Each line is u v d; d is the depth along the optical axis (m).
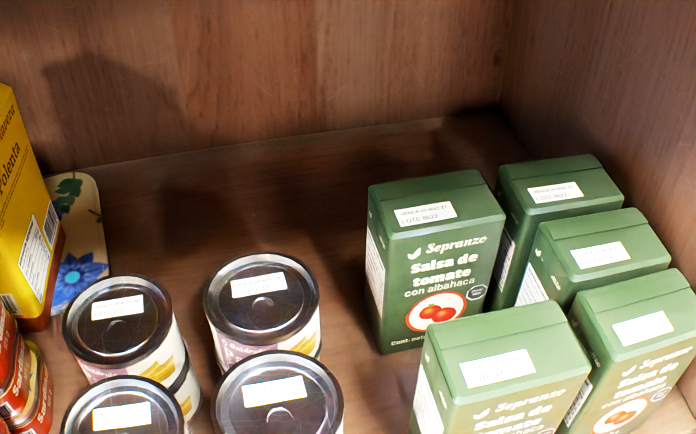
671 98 0.329
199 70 0.476
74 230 0.445
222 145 0.530
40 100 0.453
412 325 0.360
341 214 0.468
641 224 0.311
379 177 0.500
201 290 0.412
